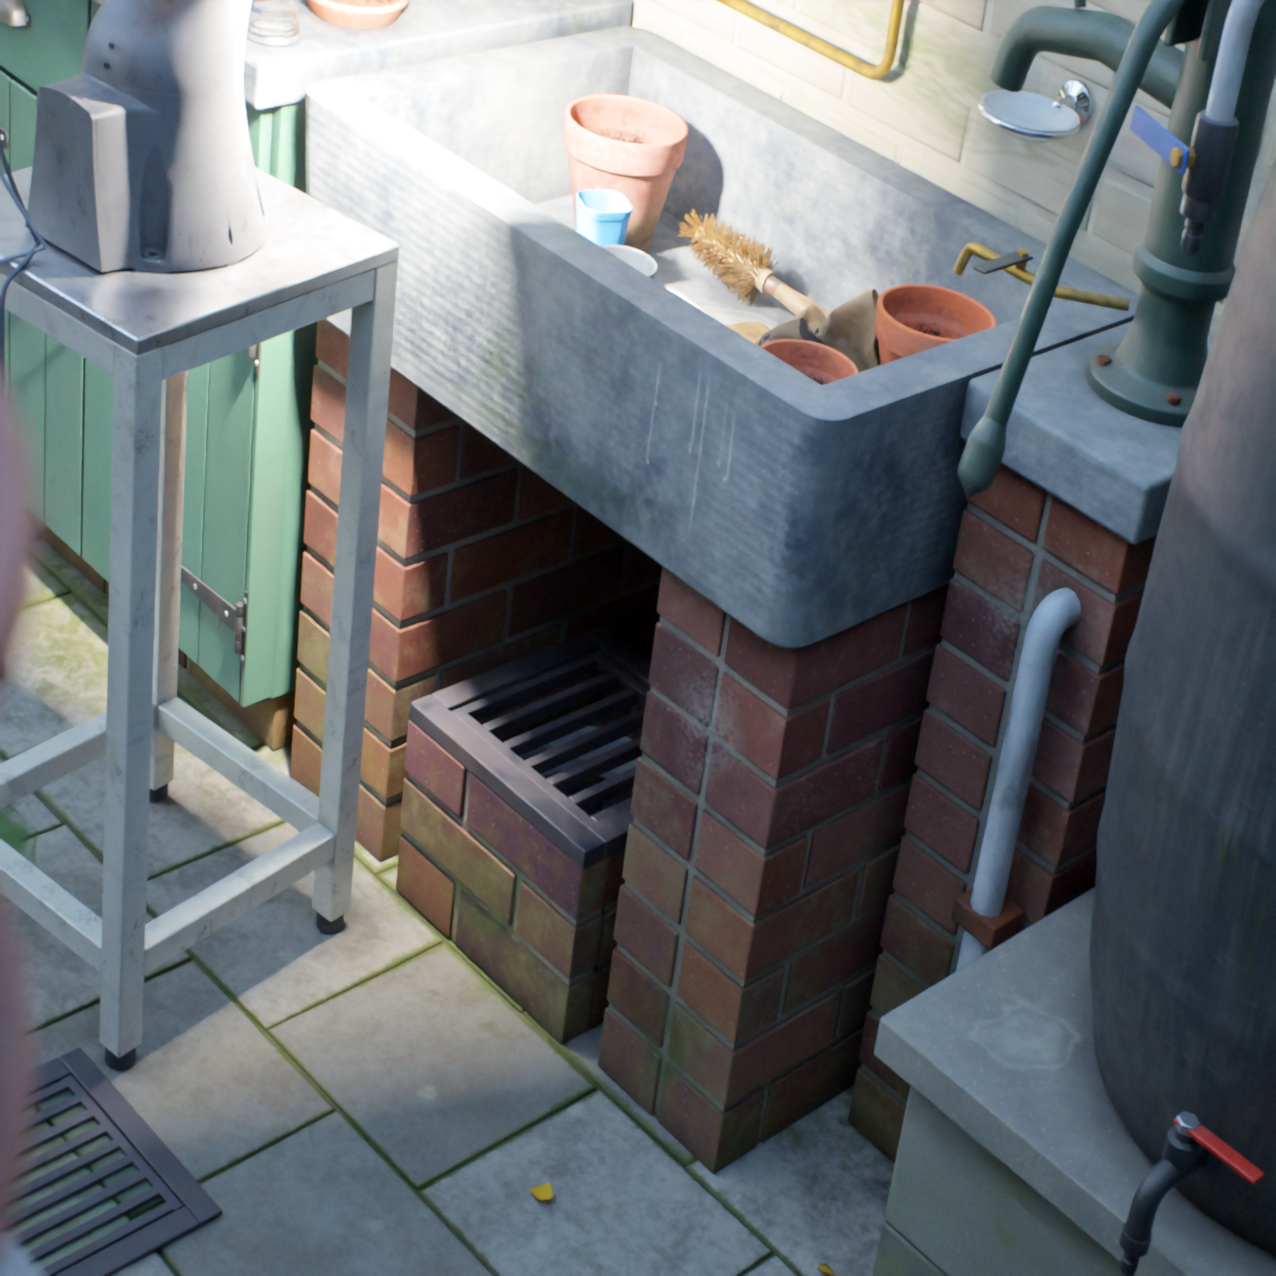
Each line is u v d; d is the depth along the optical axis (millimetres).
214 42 2528
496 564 3156
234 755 3119
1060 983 2494
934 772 2709
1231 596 2027
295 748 3318
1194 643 2078
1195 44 2388
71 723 3379
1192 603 2082
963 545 2603
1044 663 2496
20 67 3354
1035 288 2326
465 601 3147
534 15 3183
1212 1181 2206
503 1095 2900
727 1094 2791
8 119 3411
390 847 3227
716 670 2642
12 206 2644
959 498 2624
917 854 2757
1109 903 2256
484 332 2757
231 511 3202
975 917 2633
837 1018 2911
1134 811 2194
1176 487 2148
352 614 2884
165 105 2521
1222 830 2064
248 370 3097
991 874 2609
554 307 2650
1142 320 2515
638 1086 2910
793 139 3037
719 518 2536
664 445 2572
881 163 2991
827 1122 2944
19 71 3359
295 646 3328
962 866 2709
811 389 2445
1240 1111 2142
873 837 2803
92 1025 2893
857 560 2531
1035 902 2639
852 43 3040
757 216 3105
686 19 3246
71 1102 2776
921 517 2585
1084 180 2301
